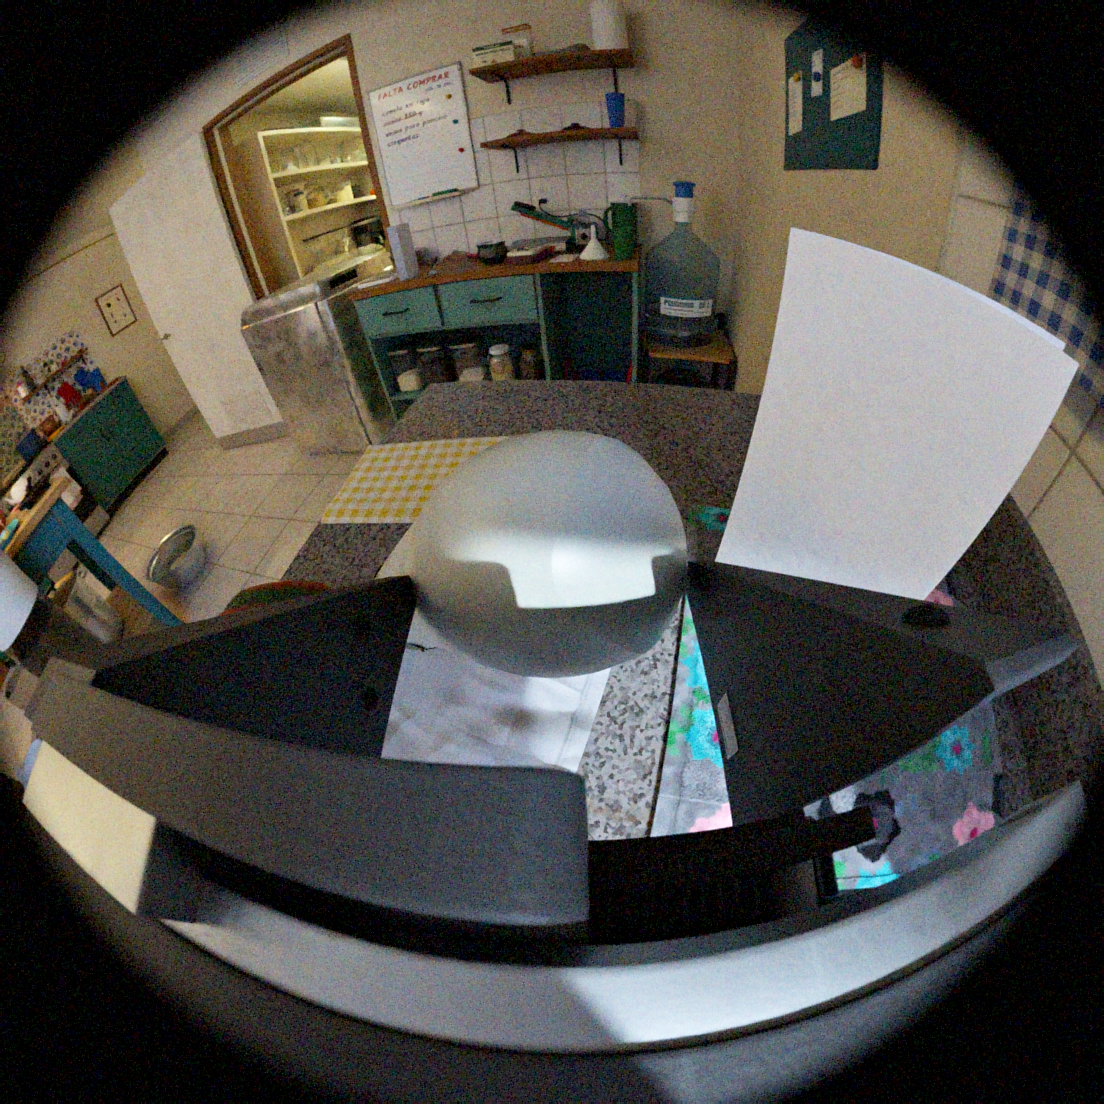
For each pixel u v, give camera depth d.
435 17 0.605
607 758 0.197
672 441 0.370
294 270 2.057
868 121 0.242
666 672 0.226
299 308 1.426
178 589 1.539
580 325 1.630
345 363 1.649
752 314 1.057
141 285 1.389
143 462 2.450
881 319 0.083
